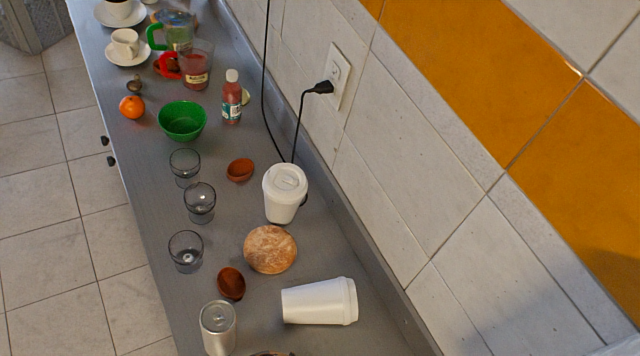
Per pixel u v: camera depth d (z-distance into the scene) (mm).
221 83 1209
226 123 1129
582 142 440
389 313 904
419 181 707
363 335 869
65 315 1661
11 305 1649
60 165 2033
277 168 898
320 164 999
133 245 1868
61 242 1823
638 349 362
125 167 1004
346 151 901
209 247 924
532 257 542
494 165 555
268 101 1179
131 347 1635
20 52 2403
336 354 839
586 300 490
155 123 1092
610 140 414
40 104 2219
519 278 572
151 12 1338
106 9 1256
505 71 498
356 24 734
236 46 1285
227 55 1280
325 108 928
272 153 1096
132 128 1071
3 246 1773
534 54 459
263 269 890
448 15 549
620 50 383
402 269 838
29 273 1728
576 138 444
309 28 887
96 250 1828
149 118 1098
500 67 502
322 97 925
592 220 455
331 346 846
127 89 1142
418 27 604
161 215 949
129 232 1899
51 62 2397
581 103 429
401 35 641
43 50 2440
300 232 980
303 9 886
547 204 500
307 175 1075
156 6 1359
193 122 1104
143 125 1082
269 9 1036
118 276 1781
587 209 457
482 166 574
